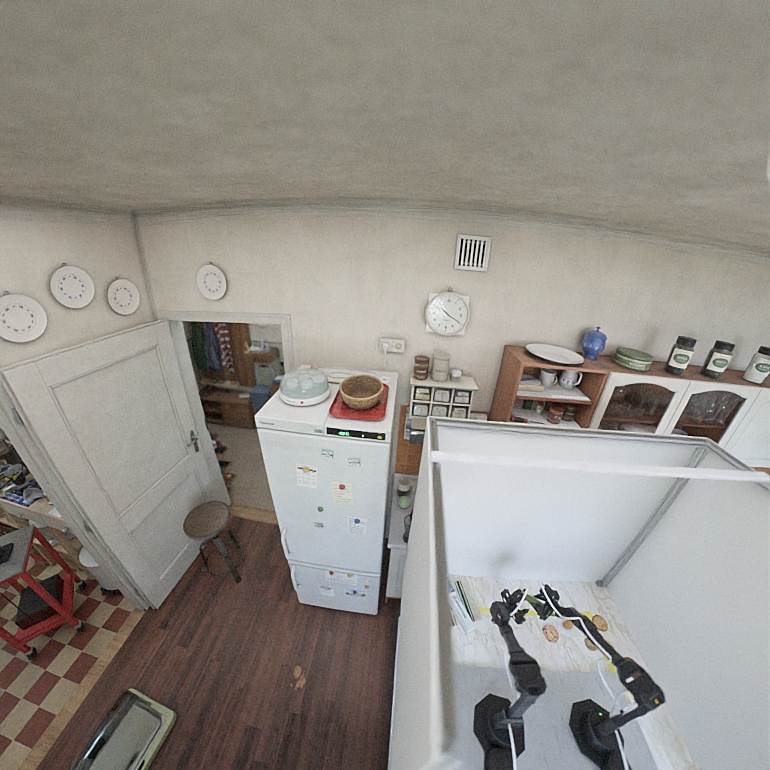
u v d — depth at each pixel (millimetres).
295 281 1588
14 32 223
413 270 1503
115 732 1132
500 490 1197
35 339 1072
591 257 1362
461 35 273
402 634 1028
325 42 294
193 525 1809
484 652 1146
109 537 1406
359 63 335
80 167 680
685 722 828
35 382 1030
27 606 1380
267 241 1505
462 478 1190
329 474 1270
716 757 703
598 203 970
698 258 1280
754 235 980
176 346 1894
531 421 1531
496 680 1033
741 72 245
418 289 1543
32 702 1175
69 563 1897
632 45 247
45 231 1052
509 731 835
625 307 1443
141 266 1606
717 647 795
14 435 1029
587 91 343
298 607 1895
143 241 1556
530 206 1215
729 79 260
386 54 315
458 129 527
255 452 3495
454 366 1709
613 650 836
